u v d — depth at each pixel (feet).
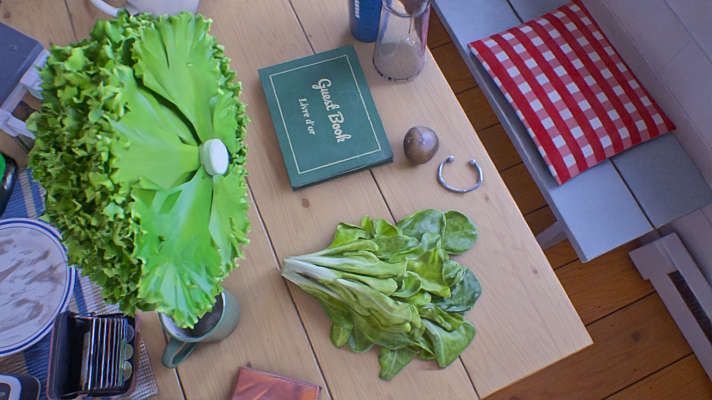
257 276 2.341
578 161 3.508
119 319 2.181
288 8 2.824
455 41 4.017
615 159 3.638
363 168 2.508
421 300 2.204
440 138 2.570
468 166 2.521
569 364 4.586
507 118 3.740
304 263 2.196
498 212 2.445
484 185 2.489
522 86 3.662
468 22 4.012
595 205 3.525
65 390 2.058
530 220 5.025
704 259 4.281
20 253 2.346
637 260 4.746
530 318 2.284
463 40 3.958
